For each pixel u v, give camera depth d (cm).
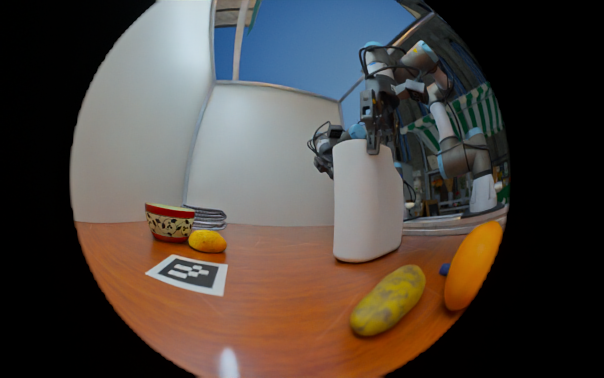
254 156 82.7
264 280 15.4
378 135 20.8
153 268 9.5
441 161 26.7
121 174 19.0
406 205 42.8
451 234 18.0
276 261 23.2
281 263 22.4
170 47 21.6
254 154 82.8
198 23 26.3
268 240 40.8
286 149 88.3
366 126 22.1
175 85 38.0
